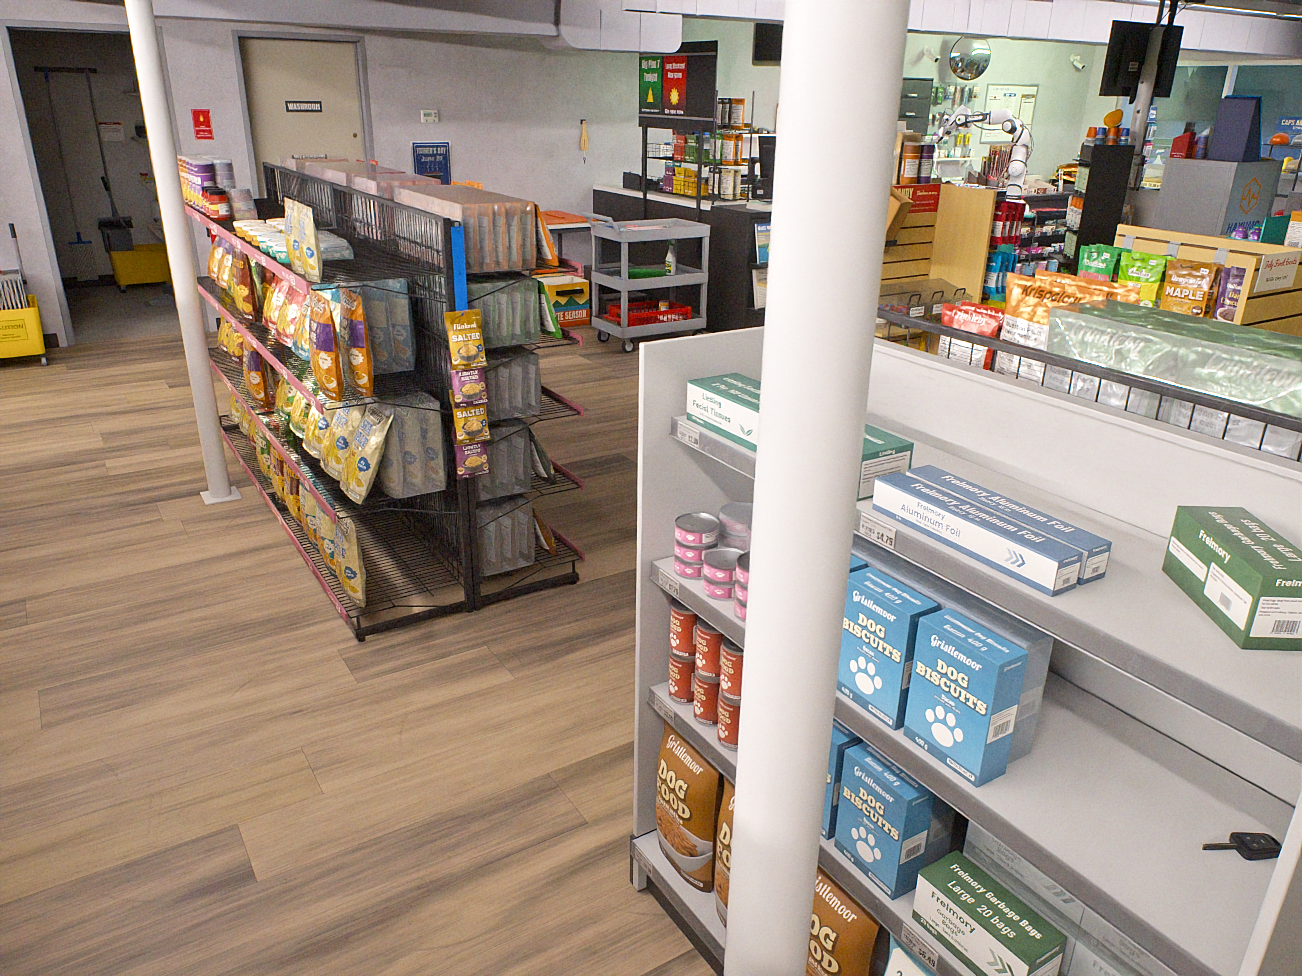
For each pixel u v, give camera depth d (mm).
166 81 6514
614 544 3977
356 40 7060
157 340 6919
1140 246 3151
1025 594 1228
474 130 7746
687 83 7043
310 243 2789
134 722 2816
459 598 3533
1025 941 1349
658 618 2021
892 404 1816
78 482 4471
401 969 2049
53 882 2251
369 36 7099
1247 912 1141
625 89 8330
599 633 3326
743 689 926
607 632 3333
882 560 1531
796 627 856
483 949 2101
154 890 2235
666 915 2197
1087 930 1340
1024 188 8309
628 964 2072
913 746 1418
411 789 2572
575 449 5010
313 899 2220
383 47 7176
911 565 1517
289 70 6985
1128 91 6157
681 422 1831
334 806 2506
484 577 3456
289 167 4632
